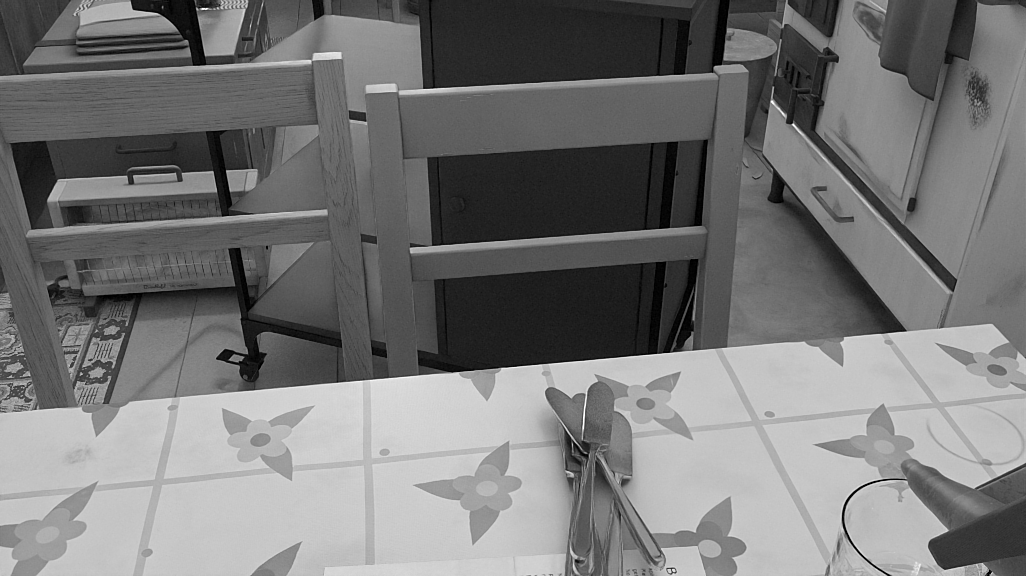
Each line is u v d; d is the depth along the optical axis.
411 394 0.755
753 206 2.544
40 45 2.115
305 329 1.811
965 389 0.759
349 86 1.599
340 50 1.739
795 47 2.253
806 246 2.377
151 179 2.089
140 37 2.075
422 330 1.789
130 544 0.631
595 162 1.423
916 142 1.773
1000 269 1.691
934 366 0.783
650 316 1.532
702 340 1.149
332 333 1.792
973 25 1.547
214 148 1.652
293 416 0.734
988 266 1.683
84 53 2.065
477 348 1.691
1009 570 0.301
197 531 0.640
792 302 2.177
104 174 2.192
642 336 1.557
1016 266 1.692
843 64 2.020
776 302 2.177
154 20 2.110
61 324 2.107
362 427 0.724
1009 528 0.292
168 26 2.091
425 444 0.708
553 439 0.713
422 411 0.739
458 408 0.741
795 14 2.269
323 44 1.765
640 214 1.443
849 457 0.697
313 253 2.014
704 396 0.753
